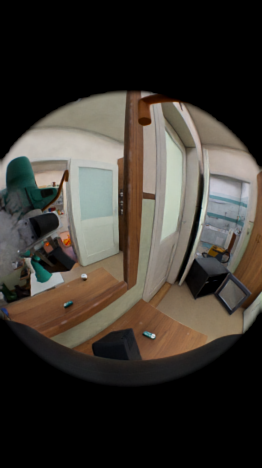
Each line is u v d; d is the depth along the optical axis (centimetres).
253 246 72.0
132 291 31.4
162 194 26.1
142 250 27.3
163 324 28.1
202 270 101.6
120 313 31.0
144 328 27.3
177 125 36.3
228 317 58.4
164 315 32.0
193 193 84.8
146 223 24.7
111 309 25.3
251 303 44.3
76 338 17.0
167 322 28.7
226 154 72.9
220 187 239.8
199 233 97.3
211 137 64.6
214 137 60.2
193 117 39.6
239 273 97.0
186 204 94.7
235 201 210.7
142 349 19.2
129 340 6.1
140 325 28.7
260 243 53.0
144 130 13.5
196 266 116.3
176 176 66.9
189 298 108.7
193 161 70.0
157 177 21.8
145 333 24.4
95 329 22.5
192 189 84.0
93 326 21.3
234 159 65.5
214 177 241.9
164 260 101.0
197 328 64.6
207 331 55.8
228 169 85.9
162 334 24.1
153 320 30.4
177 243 116.7
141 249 26.7
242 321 37.5
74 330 16.0
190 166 75.0
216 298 95.4
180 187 79.8
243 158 47.6
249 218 84.3
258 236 60.2
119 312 30.1
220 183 233.5
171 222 82.2
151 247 30.2
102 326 24.9
